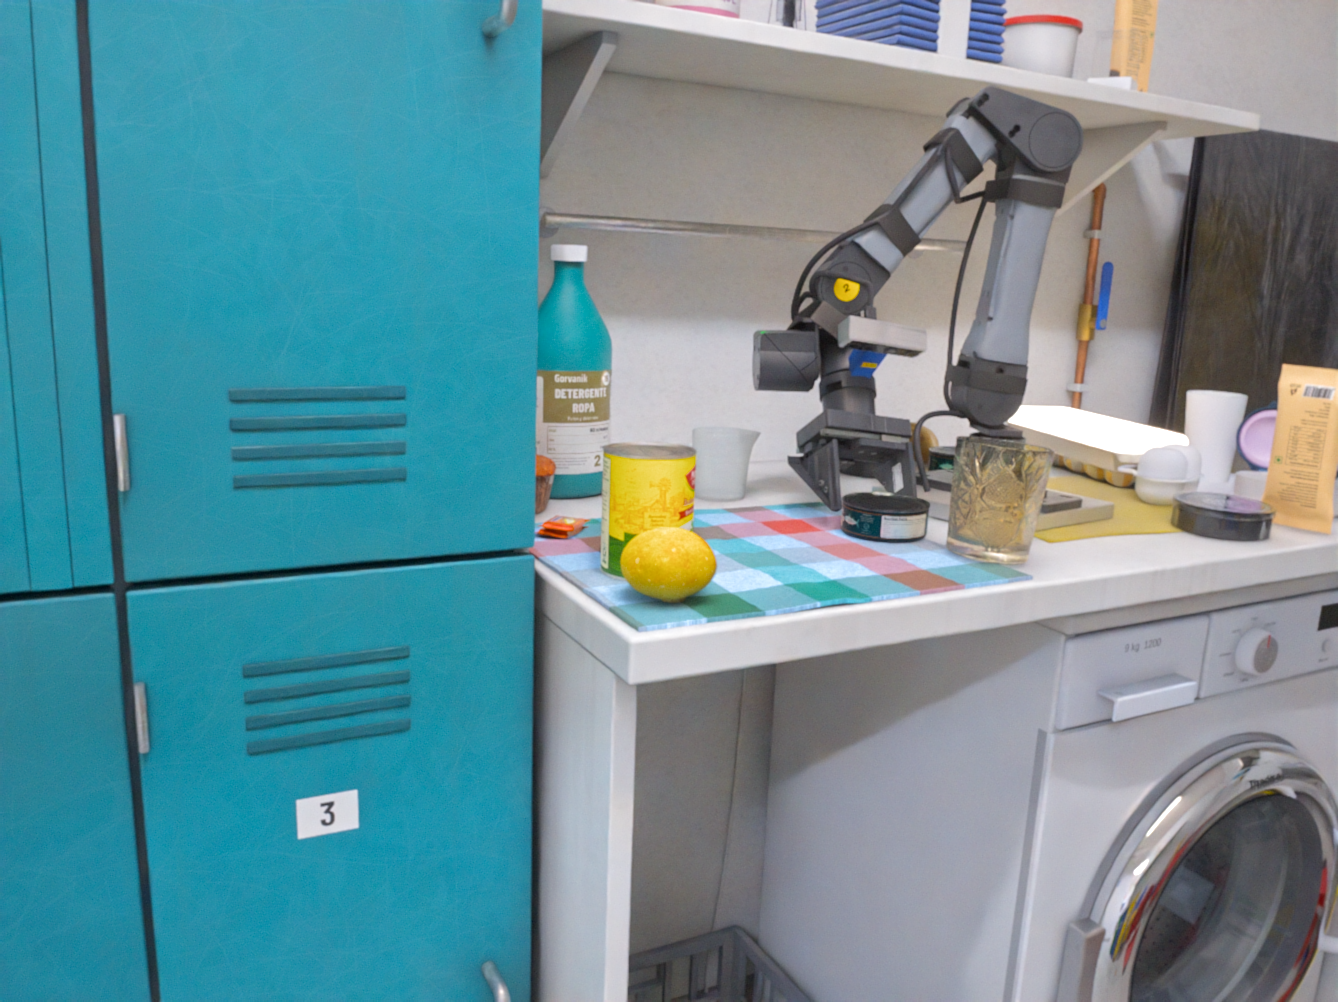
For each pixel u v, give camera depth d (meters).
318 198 0.707
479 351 0.781
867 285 1.069
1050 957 1.110
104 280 0.659
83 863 0.725
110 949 0.745
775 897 1.523
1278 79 1.789
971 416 1.139
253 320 0.704
